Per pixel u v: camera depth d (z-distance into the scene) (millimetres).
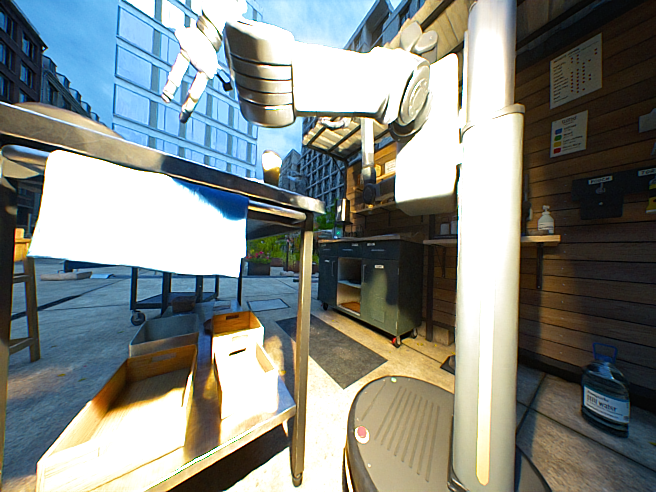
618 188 1065
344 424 917
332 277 2488
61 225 260
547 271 1286
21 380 1067
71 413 884
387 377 835
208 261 379
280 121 297
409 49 594
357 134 2626
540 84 1347
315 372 1307
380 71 339
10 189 304
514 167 390
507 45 413
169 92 476
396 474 459
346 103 344
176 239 345
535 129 1360
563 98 1254
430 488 435
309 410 986
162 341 783
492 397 397
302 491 648
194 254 366
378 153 2630
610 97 1107
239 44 235
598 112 1140
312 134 2562
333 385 1187
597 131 1140
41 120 292
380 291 1797
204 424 560
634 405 1178
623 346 1044
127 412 574
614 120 1093
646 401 1140
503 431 386
